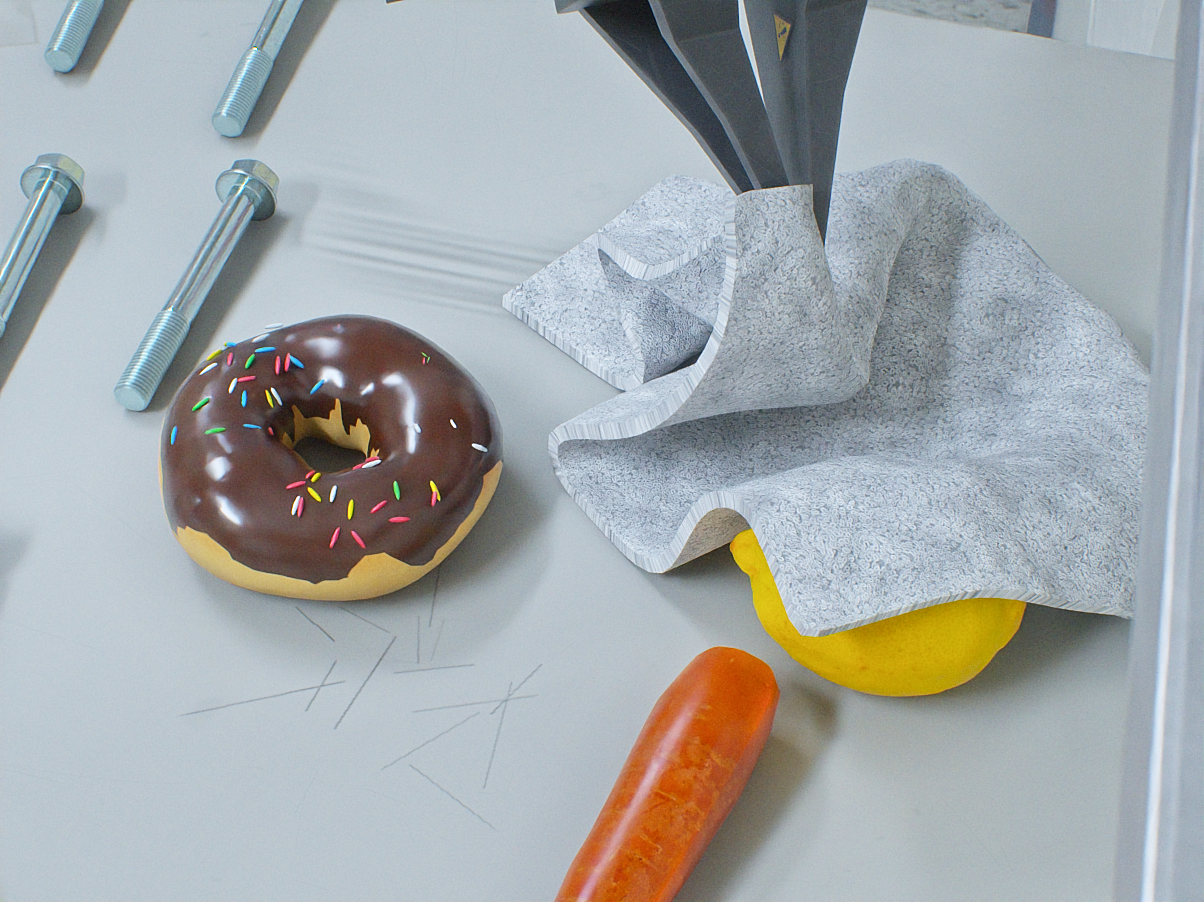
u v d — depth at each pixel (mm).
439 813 624
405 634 659
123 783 624
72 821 616
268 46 791
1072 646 670
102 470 689
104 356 716
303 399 678
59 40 787
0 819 615
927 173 732
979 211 744
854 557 611
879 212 703
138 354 704
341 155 776
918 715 652
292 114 787
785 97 640
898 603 607
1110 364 707
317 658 652
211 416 661
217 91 792
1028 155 796
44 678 643
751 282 616
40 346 717
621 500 687
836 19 624
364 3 824
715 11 611
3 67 793
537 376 721
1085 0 1704
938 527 619
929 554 615
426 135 785
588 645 660
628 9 652
